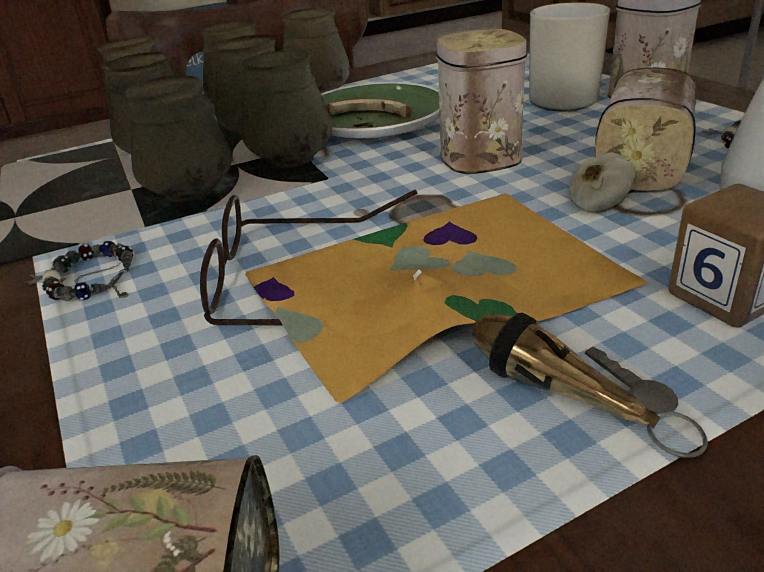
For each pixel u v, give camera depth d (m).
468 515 0.284
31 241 0.542
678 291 0.399
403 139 0.672
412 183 0.580
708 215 0.364
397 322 0.377
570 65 0.671
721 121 0.641
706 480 0.289
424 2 4.478
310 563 0.271
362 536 0.280
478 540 0.273
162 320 0.431
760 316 0.382
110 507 0.216
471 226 0.501
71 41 3.070
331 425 0.337
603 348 0.370
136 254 0.511
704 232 0.368
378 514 0.288
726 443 0.306
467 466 0.307
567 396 0.331
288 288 0.446
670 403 0.321
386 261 0.466
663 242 0.460
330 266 0.469
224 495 0.217
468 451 0.314
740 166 0.483
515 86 0.553
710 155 0.576
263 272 0.467
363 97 0.770
